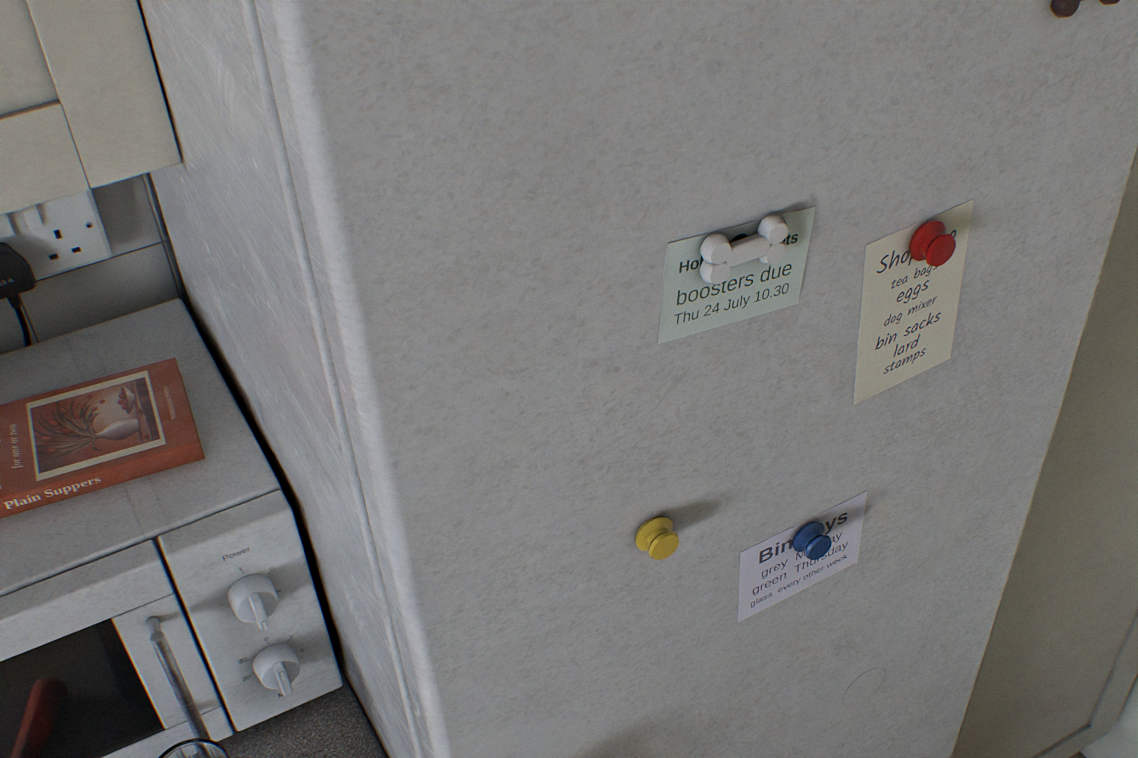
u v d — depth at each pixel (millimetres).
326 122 544
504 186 615
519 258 648
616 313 710
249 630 1103
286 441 985
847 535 994
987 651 1606
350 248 591
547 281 668
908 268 823
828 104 695
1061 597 1626
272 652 1122
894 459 963
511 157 607
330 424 762
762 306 770
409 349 647
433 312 641
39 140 856
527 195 626
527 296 667
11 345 1249
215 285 1030
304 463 937
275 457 1096
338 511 869
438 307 640
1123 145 866
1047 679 1787
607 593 873
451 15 544
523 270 655
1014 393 997
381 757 1177
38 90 843
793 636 1052
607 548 841
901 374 895
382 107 554
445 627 803
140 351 1195
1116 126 848
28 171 866
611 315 709
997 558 1167
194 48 711
